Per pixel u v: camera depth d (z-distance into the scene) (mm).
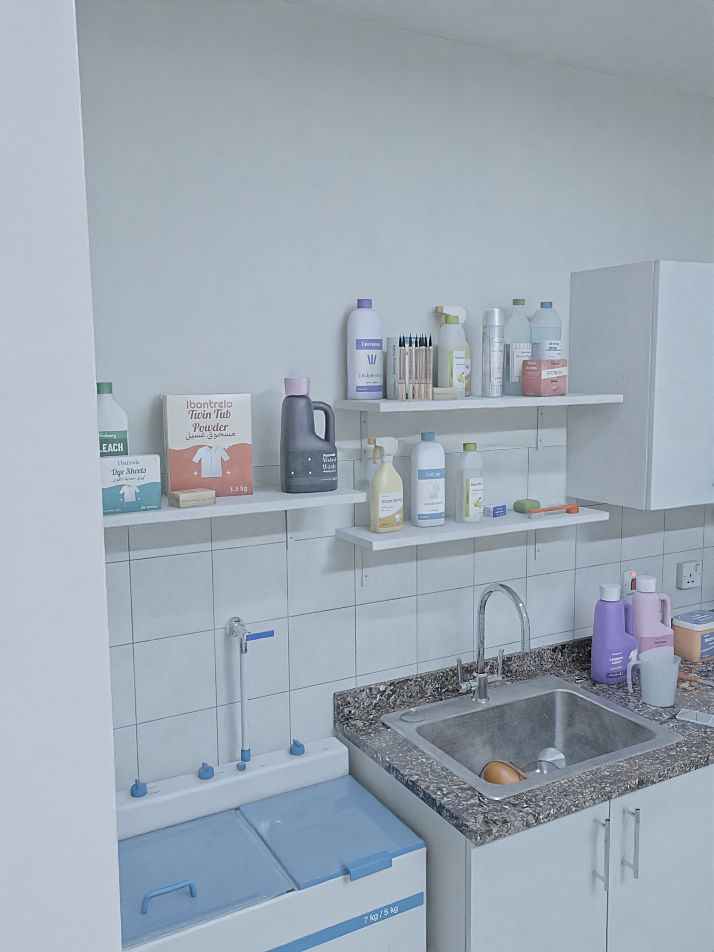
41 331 372
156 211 1861
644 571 2765
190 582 1992
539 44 2225
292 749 2070
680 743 2061
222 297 1956
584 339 2438
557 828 1838
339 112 2052
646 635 2536
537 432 2469
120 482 1669
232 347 1981
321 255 2069
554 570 2567
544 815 1758
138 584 1931
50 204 368
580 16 2054
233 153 1933
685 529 2842
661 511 2774
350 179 2086
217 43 1889
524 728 2349
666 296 2209
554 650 2575
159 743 1998
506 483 2437
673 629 2669
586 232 2484
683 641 2638
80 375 382
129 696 1949
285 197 2007
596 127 2459
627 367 2302
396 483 2100
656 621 2544
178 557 1971
